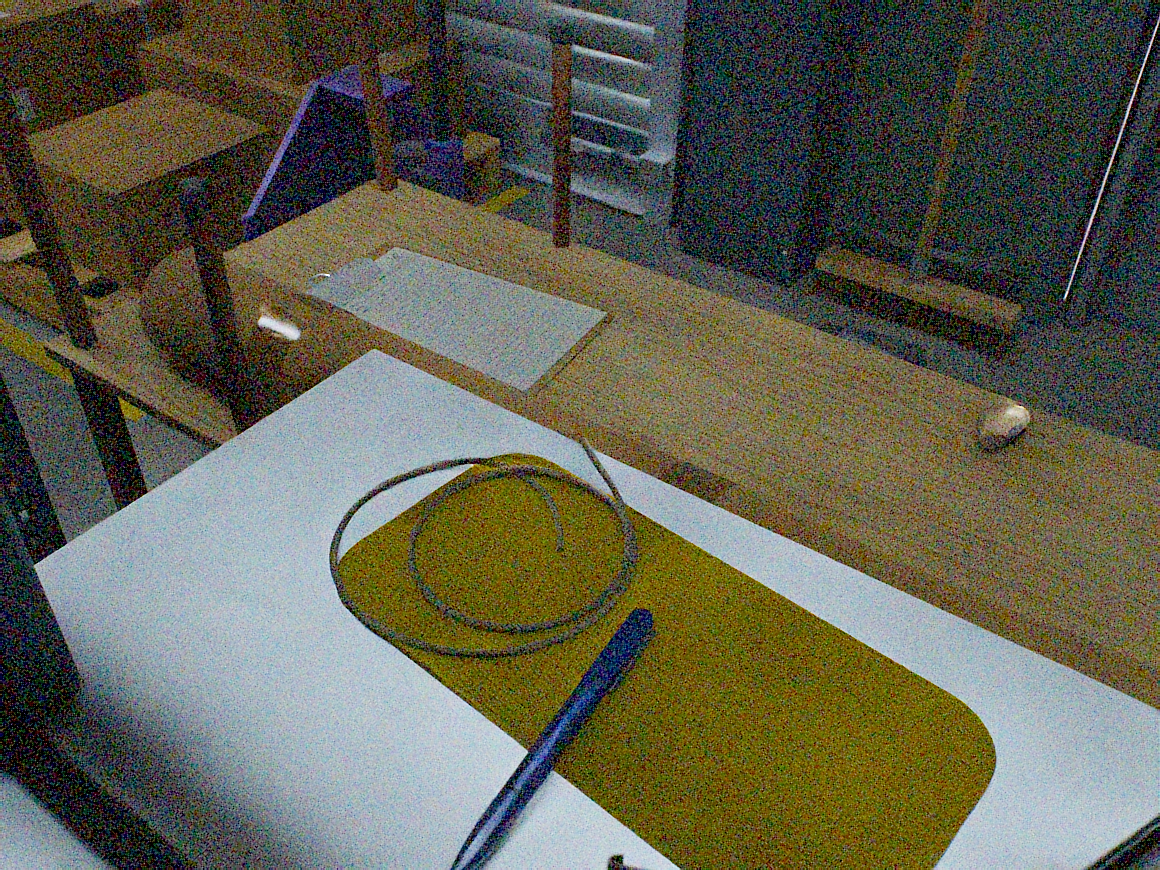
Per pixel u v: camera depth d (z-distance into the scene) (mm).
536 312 1201
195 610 486
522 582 497
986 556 918
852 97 2149
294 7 2114
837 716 441
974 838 404
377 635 477
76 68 2368
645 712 441
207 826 403
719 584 497
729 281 2288
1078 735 440
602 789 413
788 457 1017
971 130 2044
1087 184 1970
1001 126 2007
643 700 446
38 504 781
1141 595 885
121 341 1154
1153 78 1848
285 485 553
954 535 938
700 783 416
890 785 416
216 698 449
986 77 1979
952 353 2088
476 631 474
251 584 499
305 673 460
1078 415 1939
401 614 481
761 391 1098
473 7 2515
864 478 995
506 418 599
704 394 1093
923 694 450
